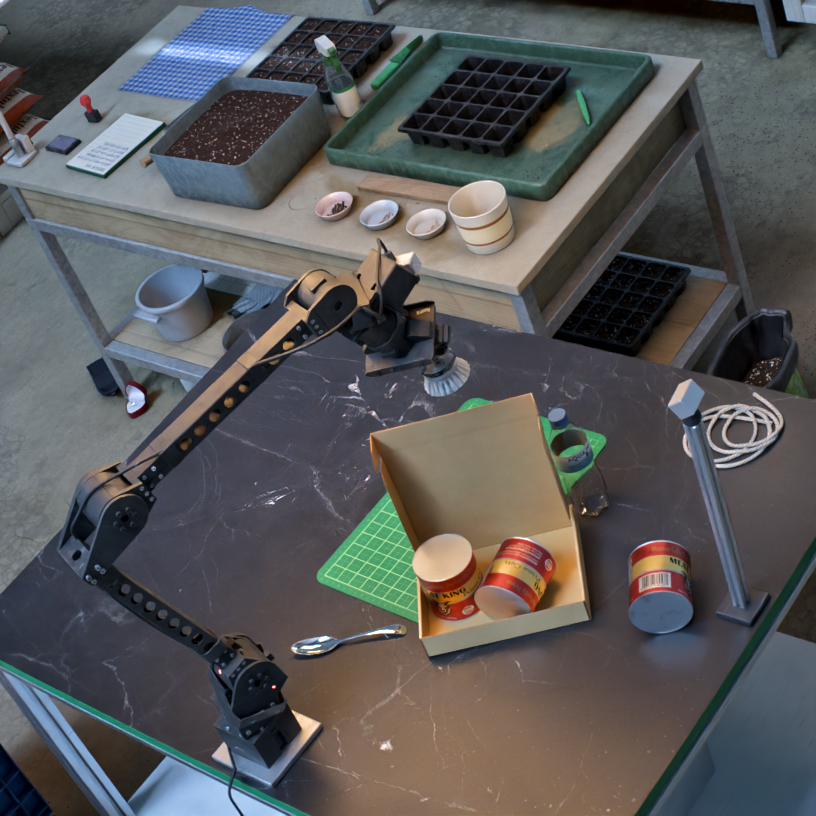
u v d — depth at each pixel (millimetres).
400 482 2692
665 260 4166
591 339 3976
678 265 4134
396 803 2453
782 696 3051
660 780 2322
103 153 4264
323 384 3244
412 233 3533
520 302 3380
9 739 4017
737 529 2609
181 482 3176
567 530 2737
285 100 3963
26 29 6999
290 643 2774
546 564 2615
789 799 2877
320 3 6248
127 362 4704
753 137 4739
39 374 5114
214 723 2699
